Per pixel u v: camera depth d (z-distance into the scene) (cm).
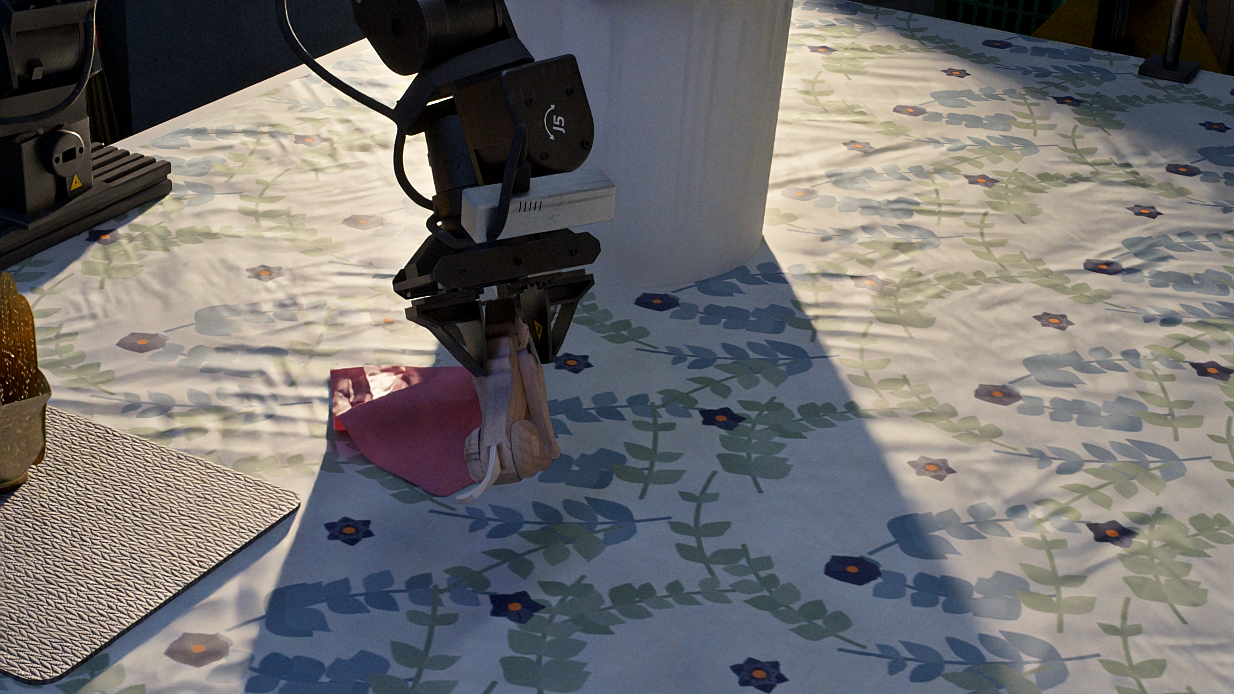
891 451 146.6
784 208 189.2
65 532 129.9
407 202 185.6
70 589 123.9
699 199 168.6
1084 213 192.2
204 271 169.2
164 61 335.7
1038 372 159.9
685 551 132.6
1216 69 404.3
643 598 127.2
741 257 175.8
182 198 183.7
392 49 124.0
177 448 141.5
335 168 192.6
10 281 130.8
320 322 161.4
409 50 122.7
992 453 147.2
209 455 140.8
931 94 222.8
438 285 121.3
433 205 125.3
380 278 169.8
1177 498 142.5
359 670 118.5
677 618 125.3
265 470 139.3
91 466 137.8
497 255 121.4
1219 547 136.6
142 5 332.2
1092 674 122.0
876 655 122.7
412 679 118.0
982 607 128.2
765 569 131.1
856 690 119.3
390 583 127.2
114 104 372.9
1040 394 156.4
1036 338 165.8
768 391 154.4
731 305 168.6
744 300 169.6
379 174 191.7
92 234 175.1
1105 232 188.0
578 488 139.4
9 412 129.0
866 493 140.8
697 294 170.2
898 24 247.1
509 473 121.0
